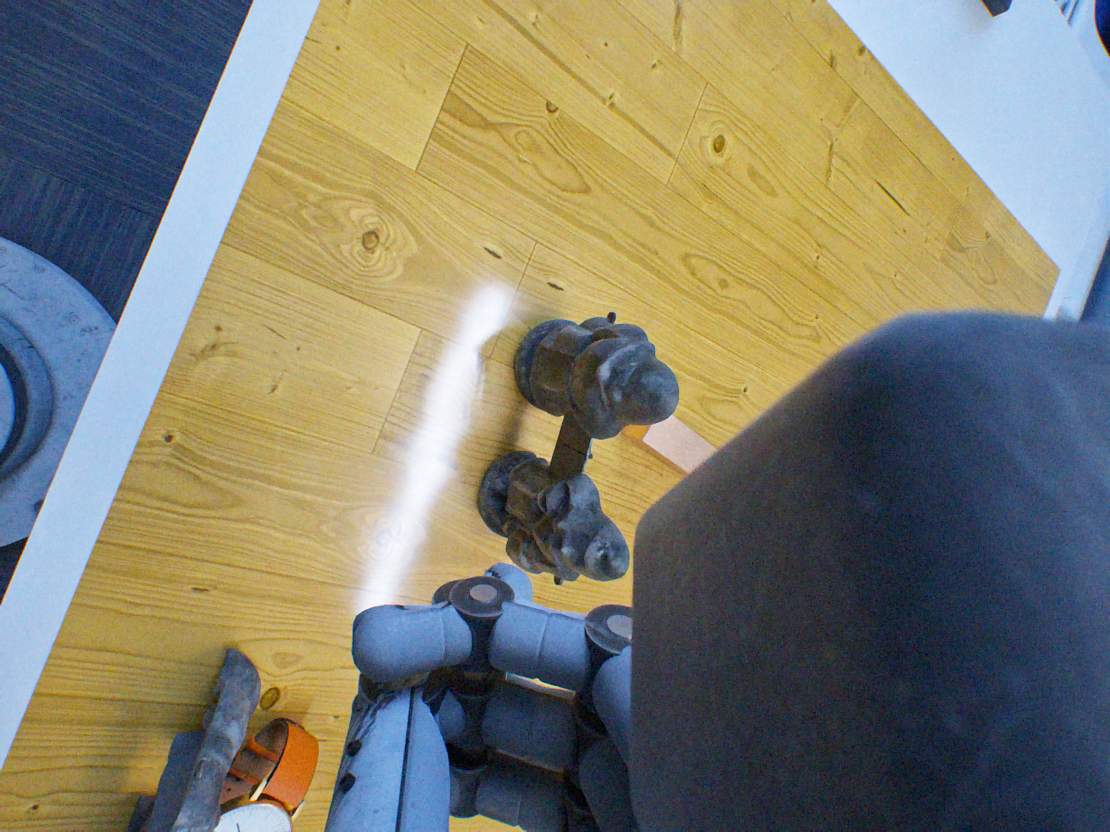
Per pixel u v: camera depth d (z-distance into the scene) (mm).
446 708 106
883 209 418
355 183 255
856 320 423
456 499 301
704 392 367
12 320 741
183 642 252
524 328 303
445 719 105
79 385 783
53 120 763
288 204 245
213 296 237
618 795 91
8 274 732
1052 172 514
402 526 290
